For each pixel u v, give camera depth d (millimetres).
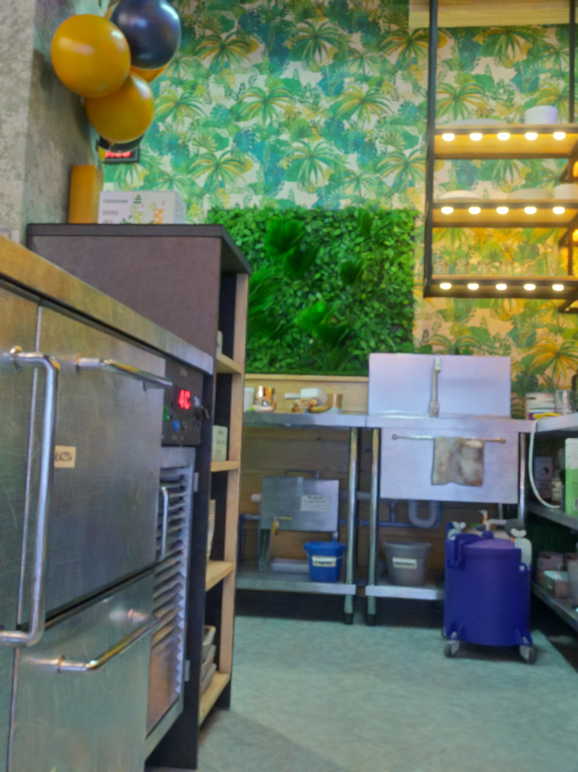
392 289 4102
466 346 4068
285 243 4000
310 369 4134
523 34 4184
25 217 1805
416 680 2368
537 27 4178
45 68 1889
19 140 1800
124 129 2068
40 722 869
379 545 3701
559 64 4146
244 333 2106
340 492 3391
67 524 929
